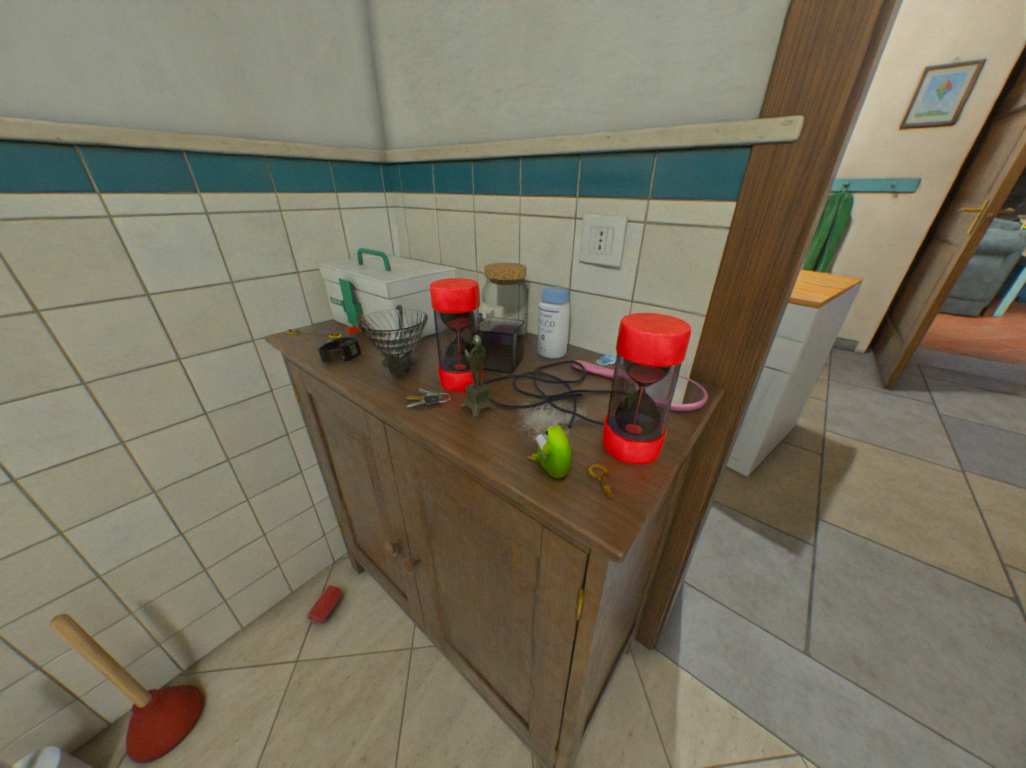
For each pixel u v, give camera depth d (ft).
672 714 2.836
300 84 2.484
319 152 2.632
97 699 2.638
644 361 1.228
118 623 2.594
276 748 2.647
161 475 2.523
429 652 3.196
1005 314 12.141
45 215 1.828
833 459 5.540
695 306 1.944
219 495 2.851
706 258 1.828
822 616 3.499
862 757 2.635
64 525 2.224
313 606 3.378
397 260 2.839
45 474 2.098
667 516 2.328
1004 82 6.581
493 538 1.686
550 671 1.792
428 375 2.101
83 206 1.911
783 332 4.315
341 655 3.173
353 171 2.887
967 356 9.032
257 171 2.422
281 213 2.604
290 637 3.293
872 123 7.707
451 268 2.584
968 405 6.968
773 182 1.547
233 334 2.596
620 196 1.981
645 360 1.225
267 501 3.166
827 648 3.256
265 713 2.822
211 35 2.099
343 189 2.870
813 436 6.050
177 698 2.709
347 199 2.916
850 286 4.688
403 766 2.569
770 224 1.604
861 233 8.404
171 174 2.121
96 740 2.680
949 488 5.021
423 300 2.471
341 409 2.321
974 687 3.014
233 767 2.561
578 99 1.966
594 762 2.596
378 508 2.604
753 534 4.319
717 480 2.270
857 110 1.506
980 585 3.795
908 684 3.026
